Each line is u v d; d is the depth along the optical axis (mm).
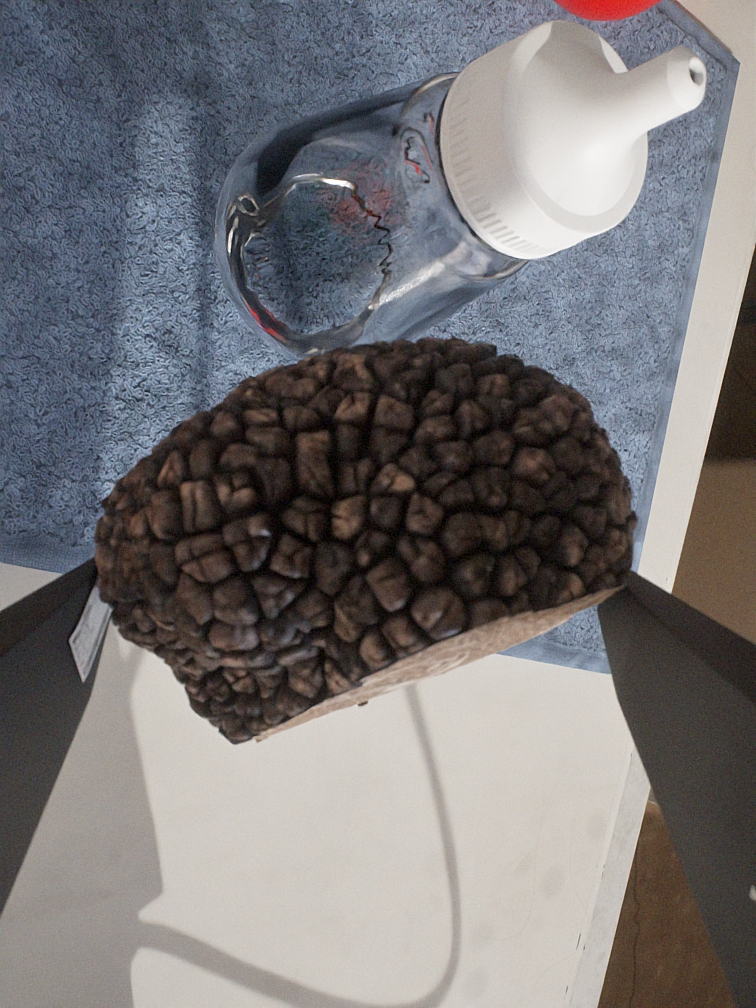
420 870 285
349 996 271
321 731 261
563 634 311
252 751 248
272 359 240
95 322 213
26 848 103
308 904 261
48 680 105
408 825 281
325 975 266
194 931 241
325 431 100
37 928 217
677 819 104
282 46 237
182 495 94
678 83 123
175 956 238
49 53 204
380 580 89
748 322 1668
